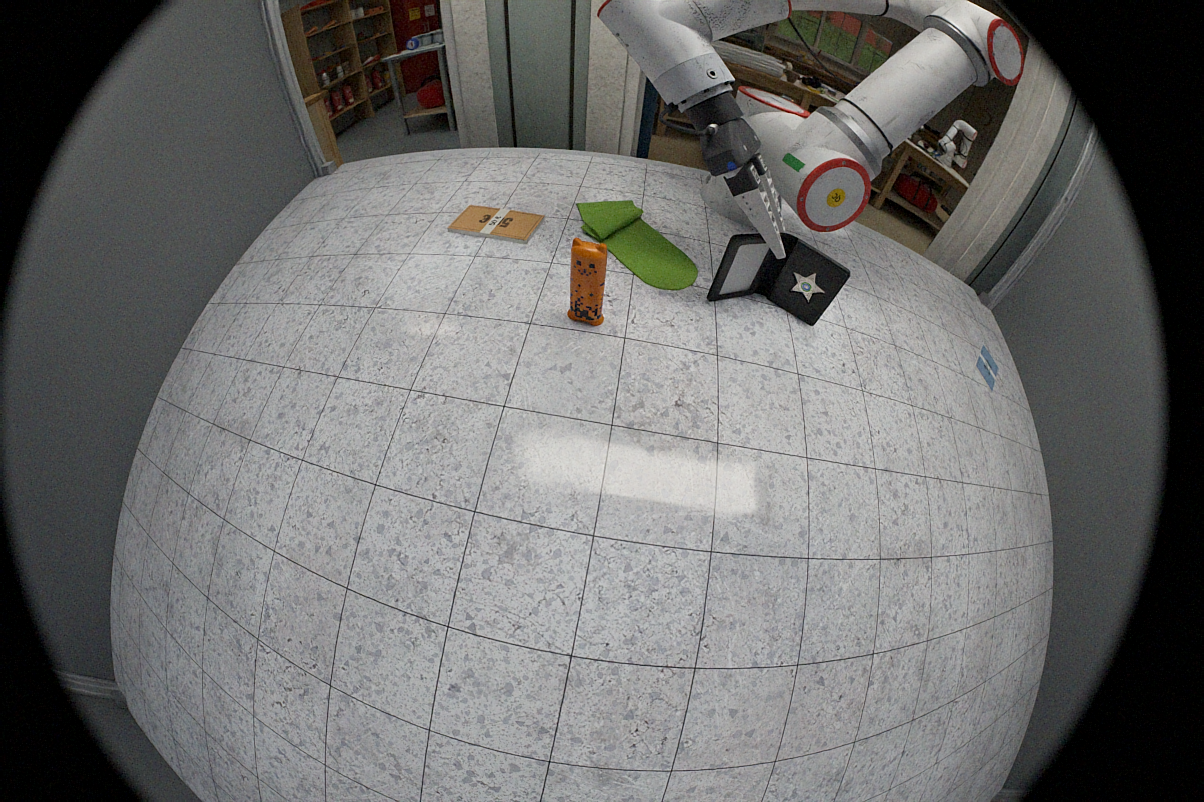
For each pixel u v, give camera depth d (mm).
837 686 229
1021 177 278
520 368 374
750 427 351
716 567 290
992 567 258
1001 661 181
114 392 237
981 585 250
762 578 284
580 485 322
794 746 204
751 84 2117
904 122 210
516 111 704
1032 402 382
